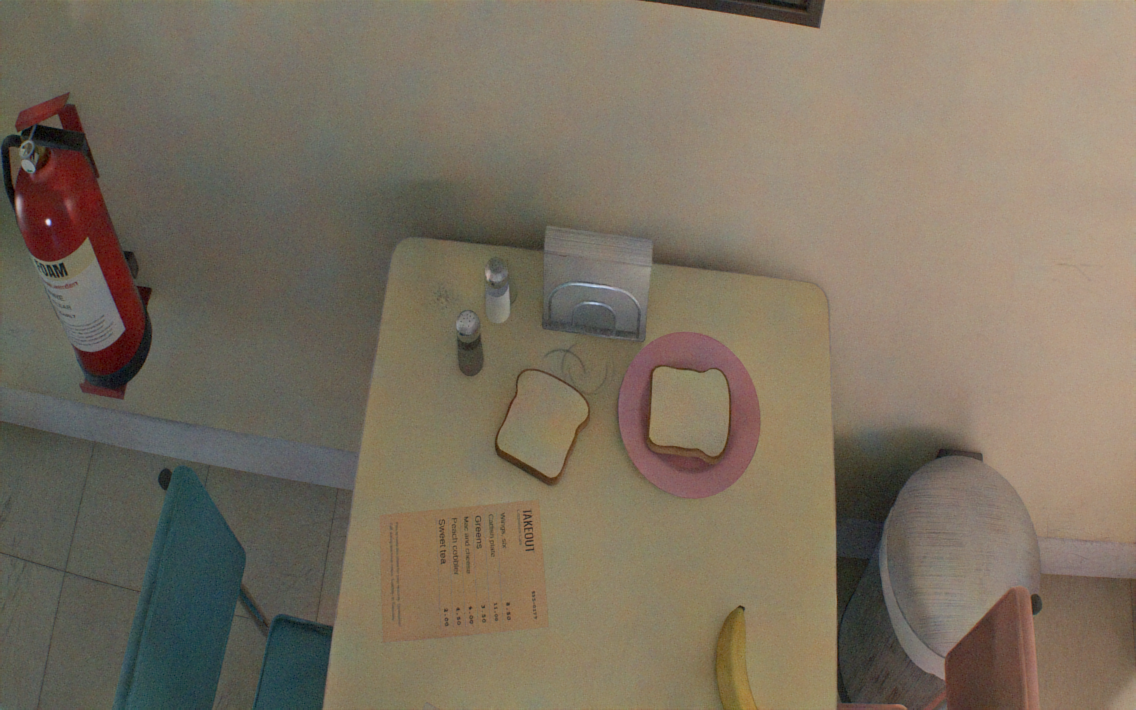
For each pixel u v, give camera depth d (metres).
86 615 2.119
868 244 1.560
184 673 1.360
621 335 1.547
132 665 1.250
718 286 1.589
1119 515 2.017
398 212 1.645
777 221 1.554
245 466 2.261
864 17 1.272
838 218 1.531
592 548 1.415
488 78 1.431
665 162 1.501
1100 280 1.532
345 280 1.781
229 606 1.487
